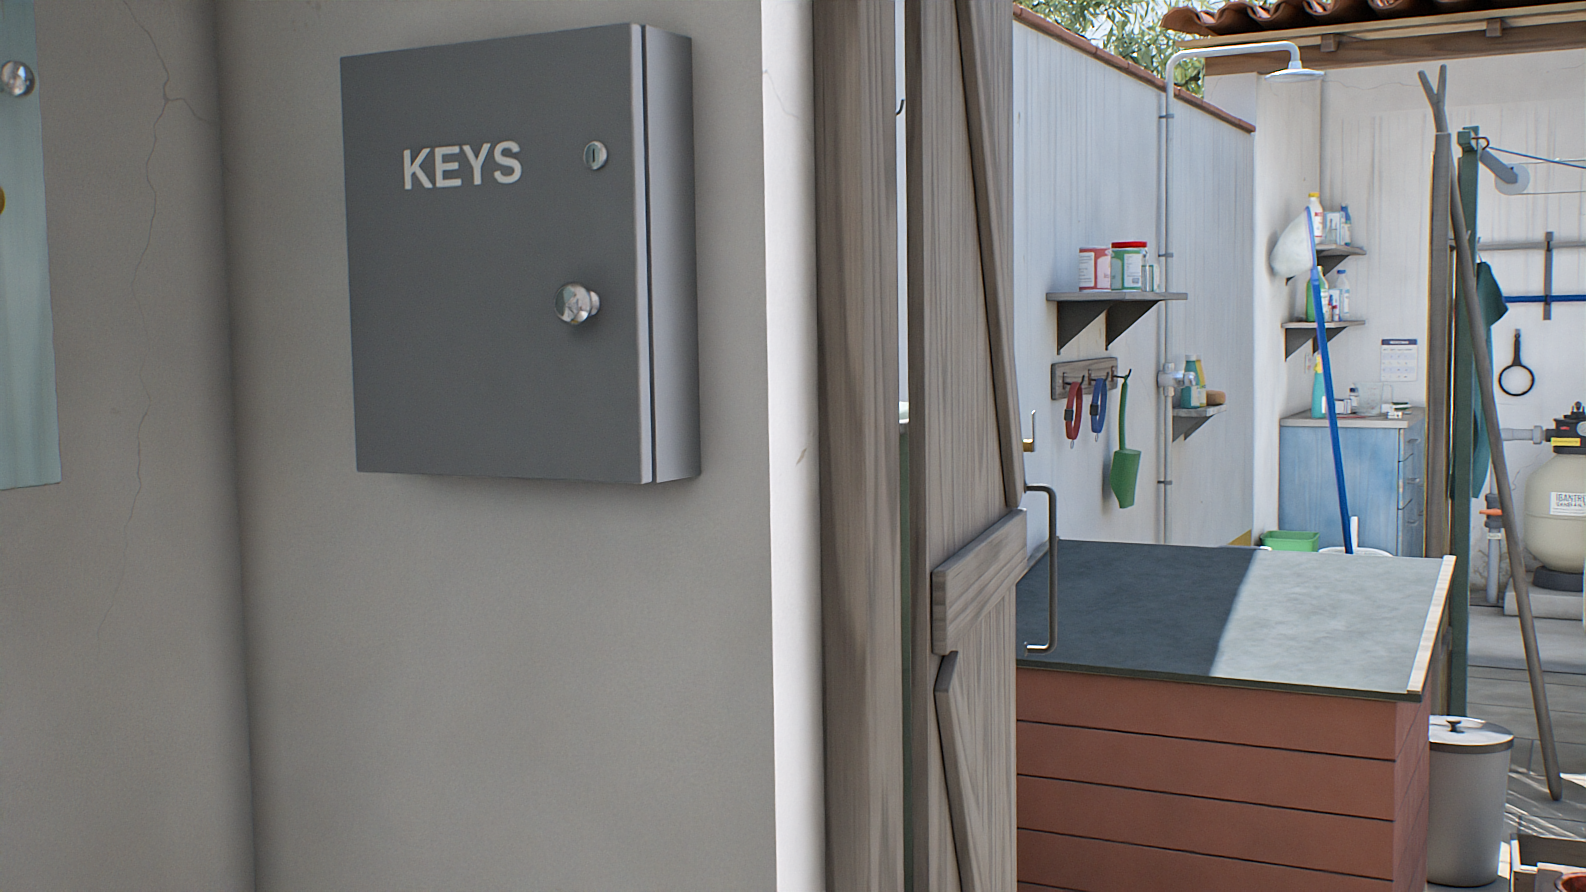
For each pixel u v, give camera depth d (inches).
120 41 56.04
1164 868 120.01
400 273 52.11
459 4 54.41
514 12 53.38
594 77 47.94
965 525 63.98
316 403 59.06
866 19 51.83
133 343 56.87
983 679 68.32
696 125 50.49
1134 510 181.88
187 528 59.27
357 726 59.51
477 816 57.18
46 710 54.04
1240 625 125.26
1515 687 214.62
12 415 42.56
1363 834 112.99
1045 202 149.83
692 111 50.42
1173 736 119.27
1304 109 278.26
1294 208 271.75
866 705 53.44
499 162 49.83
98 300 55.49
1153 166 185.58
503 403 50.61
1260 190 244.23
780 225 50.56
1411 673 112.46
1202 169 208.39
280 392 59.86
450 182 50.80
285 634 60.83
